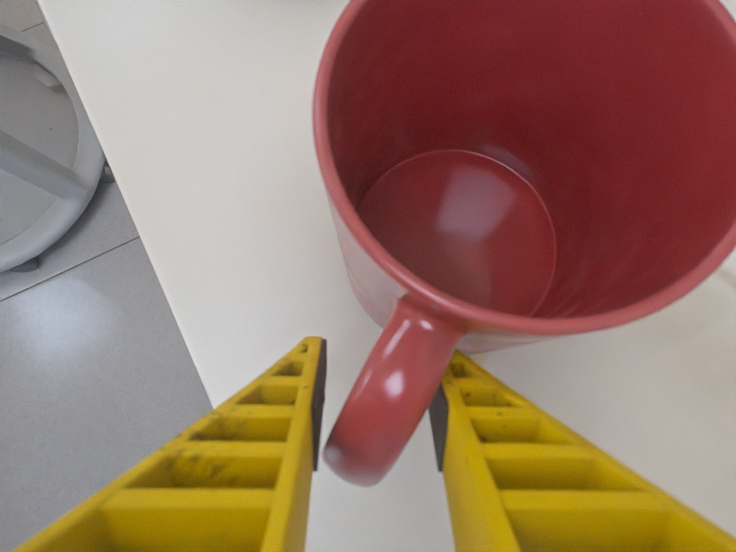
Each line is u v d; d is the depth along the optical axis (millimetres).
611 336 175
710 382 171
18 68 1127
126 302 1052
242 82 196
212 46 200
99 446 993
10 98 1113
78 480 981
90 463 987
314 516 164
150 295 1054
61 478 982
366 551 162
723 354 173
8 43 1027
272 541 59
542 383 172
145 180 188
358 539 162
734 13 200
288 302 178
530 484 78
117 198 1099
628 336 175
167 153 190
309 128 192
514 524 67
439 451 94
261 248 182
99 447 993
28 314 1049
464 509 76
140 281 1061
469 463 74
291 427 81
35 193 1067
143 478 70
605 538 68
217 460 75
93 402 1011
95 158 1038
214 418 83
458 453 81
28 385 1019
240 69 197
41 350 1033
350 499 165
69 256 1073
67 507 971
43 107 1107
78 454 991
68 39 201
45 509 971
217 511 65
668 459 166
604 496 68
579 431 168
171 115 194
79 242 1079
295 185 187
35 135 1094
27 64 1125
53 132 1095
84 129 1046
